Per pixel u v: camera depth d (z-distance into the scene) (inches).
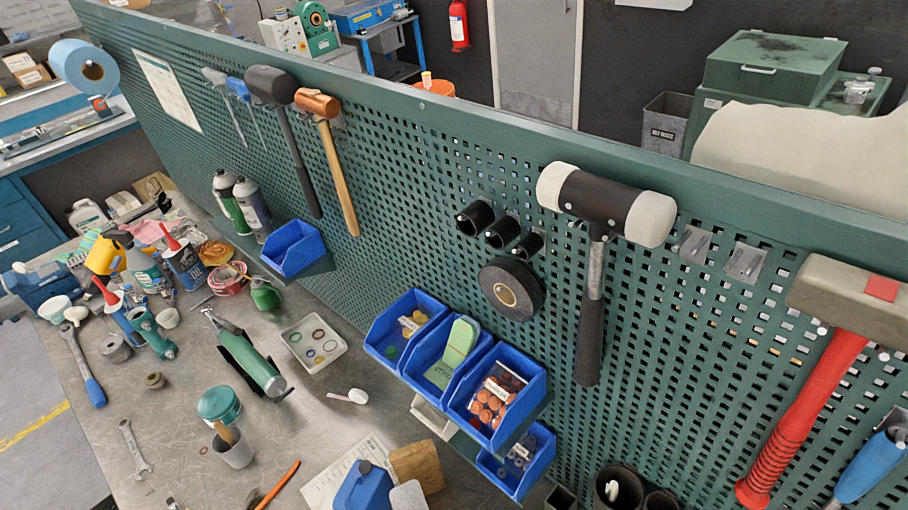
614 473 33.08
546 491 42.45
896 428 16.80
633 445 30.55
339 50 164.40
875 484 18.46
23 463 91.72
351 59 164.85
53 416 99.15
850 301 14.50
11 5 116.45
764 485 21.87
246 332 61.46
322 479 45.74
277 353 58.20
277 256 50.76
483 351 34.58
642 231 17.82
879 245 14.78
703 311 20.88
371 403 51.36
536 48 155.37
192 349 60.40
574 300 26.67
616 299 24.28
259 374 50.85
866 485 18.54
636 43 132.17
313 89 32.39
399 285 44.97
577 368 26.54
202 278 69.92
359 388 52.97
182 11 142.61
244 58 39.24
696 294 20.64
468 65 179.89
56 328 66.49
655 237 17.77
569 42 146.10
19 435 96.64
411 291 39.39
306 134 38.98
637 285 22.75
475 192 27.55
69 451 92.47
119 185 148.41
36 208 117.21
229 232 55.51
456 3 161.75
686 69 126.80
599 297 22.88
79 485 86.88
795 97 94.32
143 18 51.36
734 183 17.26
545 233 25.18
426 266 37.05
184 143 69.09
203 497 45.87
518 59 162.67
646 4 120.28
